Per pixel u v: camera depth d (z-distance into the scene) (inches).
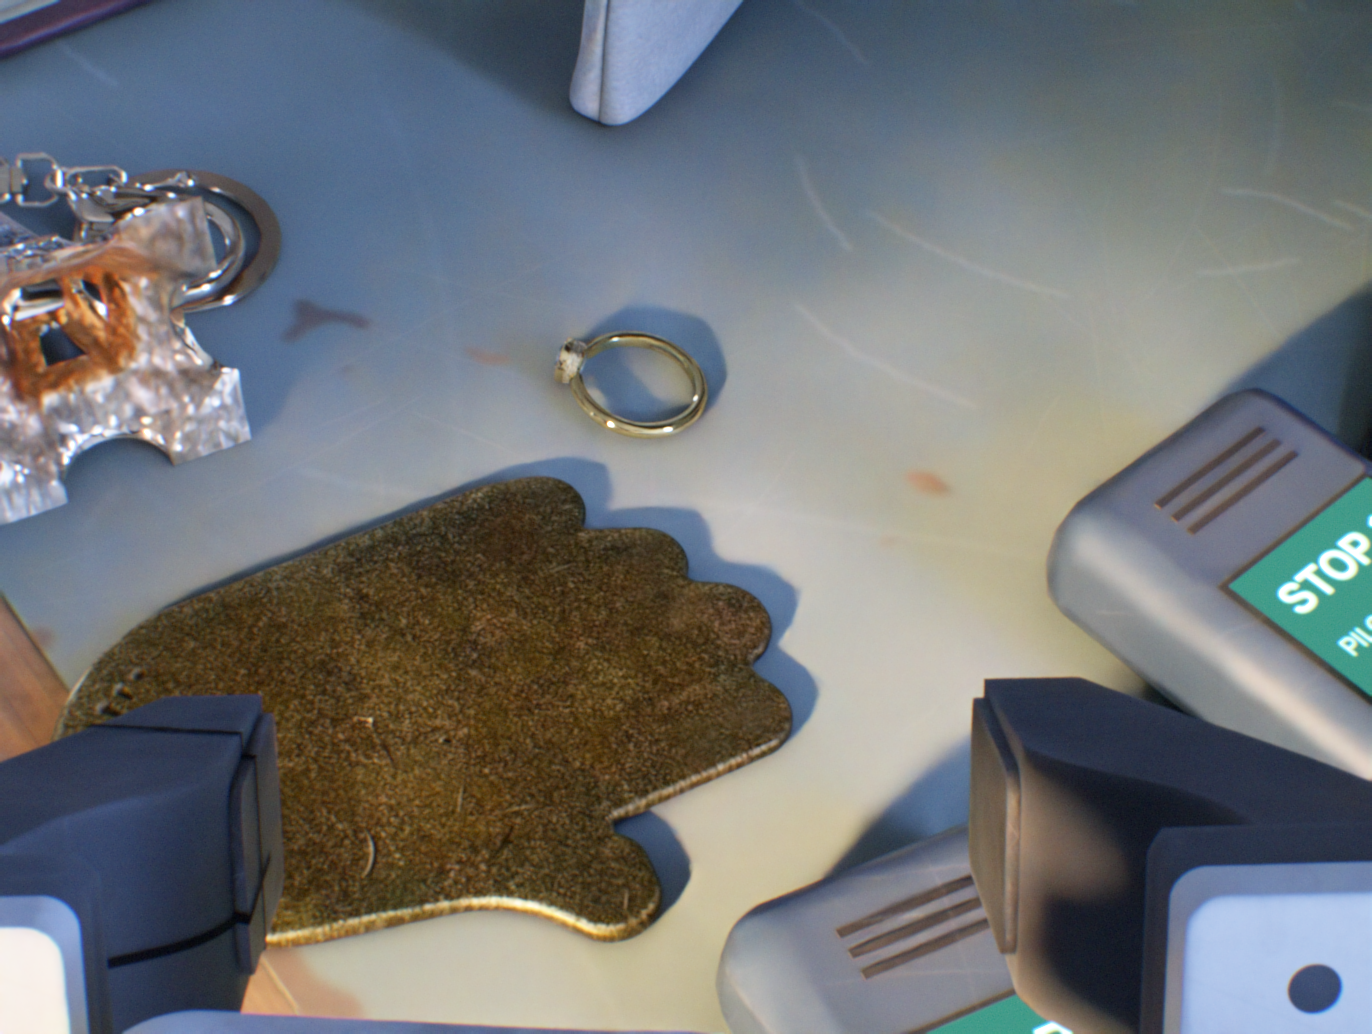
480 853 11.90
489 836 11.97
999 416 14.47
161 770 7.06
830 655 13.10
